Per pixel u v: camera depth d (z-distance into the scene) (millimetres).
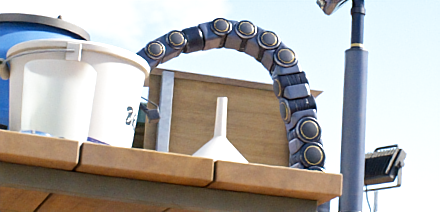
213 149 1872
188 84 4358
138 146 9719
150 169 1723
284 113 2618
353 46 2619
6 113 3336
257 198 1811
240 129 4365
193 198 1782
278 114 4426
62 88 1835
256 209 1806
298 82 2639
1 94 3362
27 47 2138
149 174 1725
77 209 2084
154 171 1724
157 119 2548
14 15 3519
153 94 4307
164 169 1729
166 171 1729
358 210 2491
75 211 2108
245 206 1802
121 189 1754
